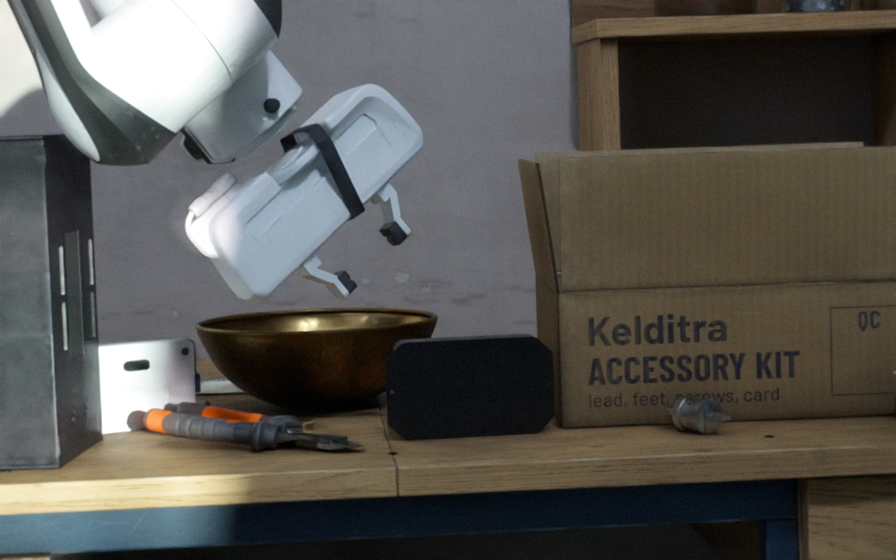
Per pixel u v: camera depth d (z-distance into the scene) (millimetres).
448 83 2332
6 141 1584
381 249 2341
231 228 1594
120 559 2345
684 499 1622
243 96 1580
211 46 1479
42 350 1594
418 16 2324
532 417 1698
